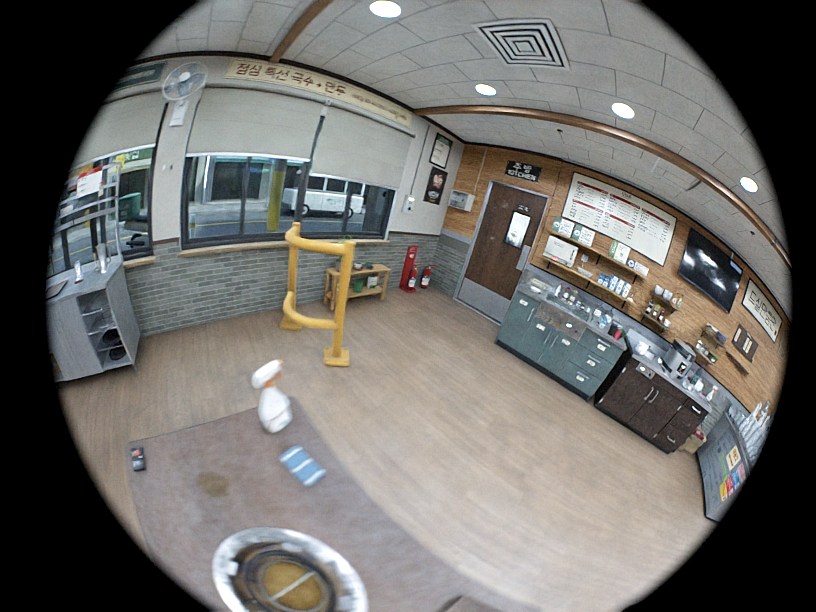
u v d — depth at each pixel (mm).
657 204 1626
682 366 1316
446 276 4084
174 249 1235
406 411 1681
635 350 1776
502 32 604
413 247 3658
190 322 1592
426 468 1260
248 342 1782
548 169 2574
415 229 3522
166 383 976
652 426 1460
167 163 838
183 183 1079
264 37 604
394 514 922
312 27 649
